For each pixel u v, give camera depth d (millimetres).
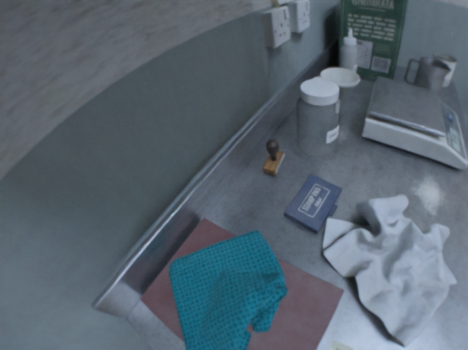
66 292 248
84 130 224
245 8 372
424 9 584
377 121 483
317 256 366
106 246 300
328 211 403
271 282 304
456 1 481
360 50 670
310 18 623
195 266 363
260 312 288
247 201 473
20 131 158
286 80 627
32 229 192
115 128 260
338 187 434
